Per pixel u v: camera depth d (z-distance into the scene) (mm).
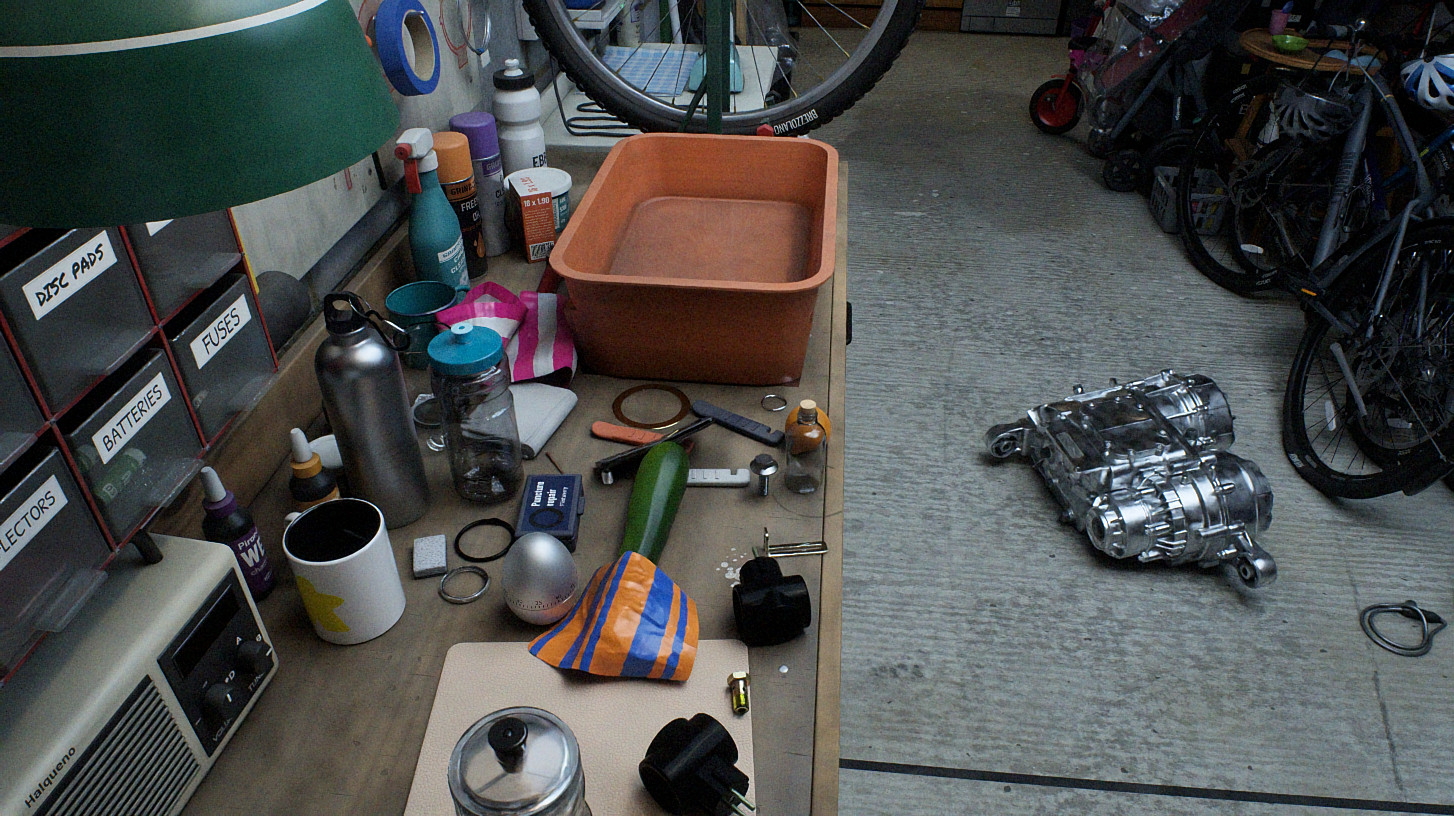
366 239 1219
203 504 797
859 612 2039
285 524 835
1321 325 2549
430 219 1184
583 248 1170
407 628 828
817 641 817
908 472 2424
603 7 1968
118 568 679
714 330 1081
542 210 1359
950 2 5884
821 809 688
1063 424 2202
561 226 1481
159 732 639
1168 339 2956
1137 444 2101
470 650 803
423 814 679
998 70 5333
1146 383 2310
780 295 1040
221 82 287
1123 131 4126
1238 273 3167
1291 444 2485
